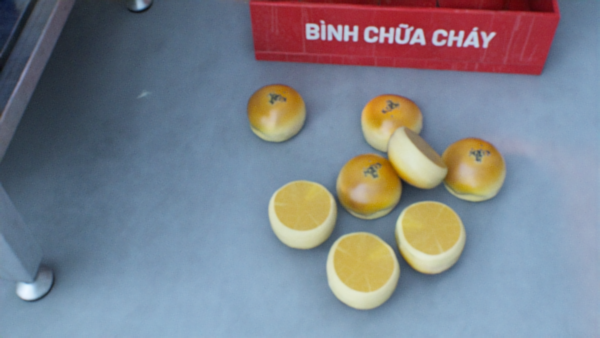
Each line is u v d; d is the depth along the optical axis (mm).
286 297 792
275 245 836
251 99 939
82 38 1087
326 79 1008
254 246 836
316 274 809
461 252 776
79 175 915
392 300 784
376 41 980
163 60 1048
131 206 880
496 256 814
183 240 845
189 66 1037
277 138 923
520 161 900
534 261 807
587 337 747
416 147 812
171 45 1068
